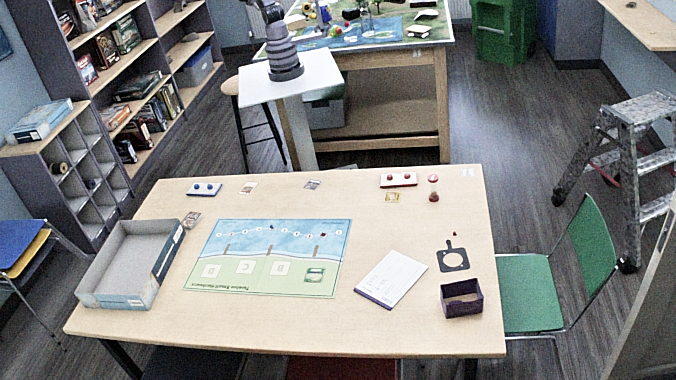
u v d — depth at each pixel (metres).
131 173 3.542
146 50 3.982
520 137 3.340
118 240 1.847
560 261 2.381
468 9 4.942
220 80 5.074
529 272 1.806
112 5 3.519
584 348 1.953
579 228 1.663
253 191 2.022
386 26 2.985
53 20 2.693
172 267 1.716
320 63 2.592
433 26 2.876
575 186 2.826
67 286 2.803
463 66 4.418
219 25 5.492
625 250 2.225
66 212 2.802
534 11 4.123
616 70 3.631
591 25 3.793
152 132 4.035
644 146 3.026
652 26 2.499
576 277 2.277
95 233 3.044
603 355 1.903
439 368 2.023
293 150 3.334
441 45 2.664
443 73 2.826
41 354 2.373
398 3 3.368
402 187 1.886
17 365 2.323
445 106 2.963
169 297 1.594
